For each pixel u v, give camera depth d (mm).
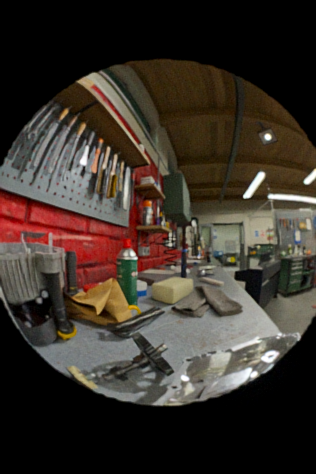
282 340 94
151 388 89
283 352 68
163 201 1765
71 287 380
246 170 3030
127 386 87
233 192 4547
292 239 2296
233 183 3771
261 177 2481
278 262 1912
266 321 222
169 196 1749
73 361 107
